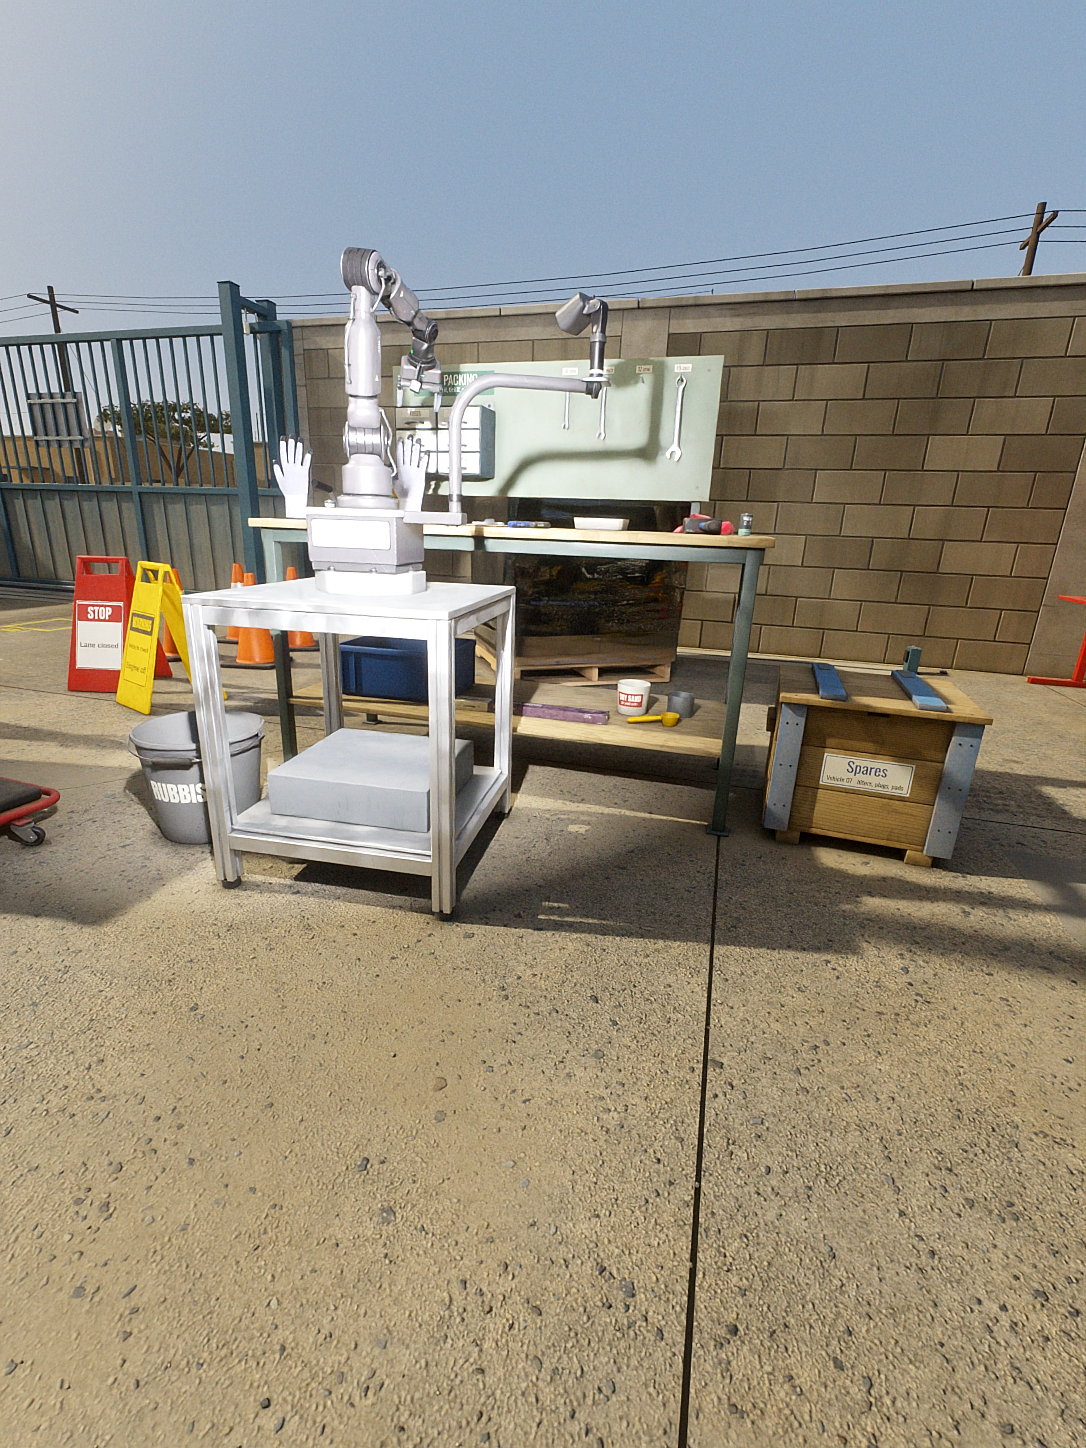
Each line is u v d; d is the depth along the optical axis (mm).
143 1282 708
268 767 2159
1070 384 3606
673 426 2038
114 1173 822
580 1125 911
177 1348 653
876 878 1597
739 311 3959
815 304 3839
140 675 2695
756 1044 1066
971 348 3687
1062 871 1662
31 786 1680
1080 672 3764
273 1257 736
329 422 4918
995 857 1724
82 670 2959
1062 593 3885
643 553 1650
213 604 1252
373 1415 609
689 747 1766
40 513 5649
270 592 1362
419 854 1353
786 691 1681
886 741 1609
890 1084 998
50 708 2705
